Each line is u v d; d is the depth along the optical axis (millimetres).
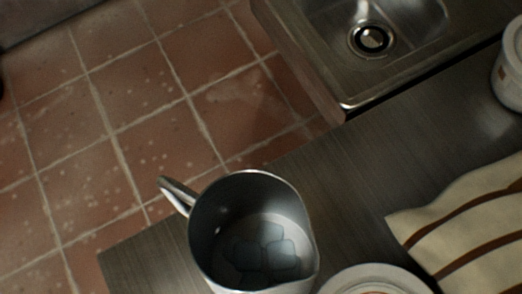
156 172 1551
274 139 1561
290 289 382
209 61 1715
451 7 684
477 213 435
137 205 1509
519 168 464
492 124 582
